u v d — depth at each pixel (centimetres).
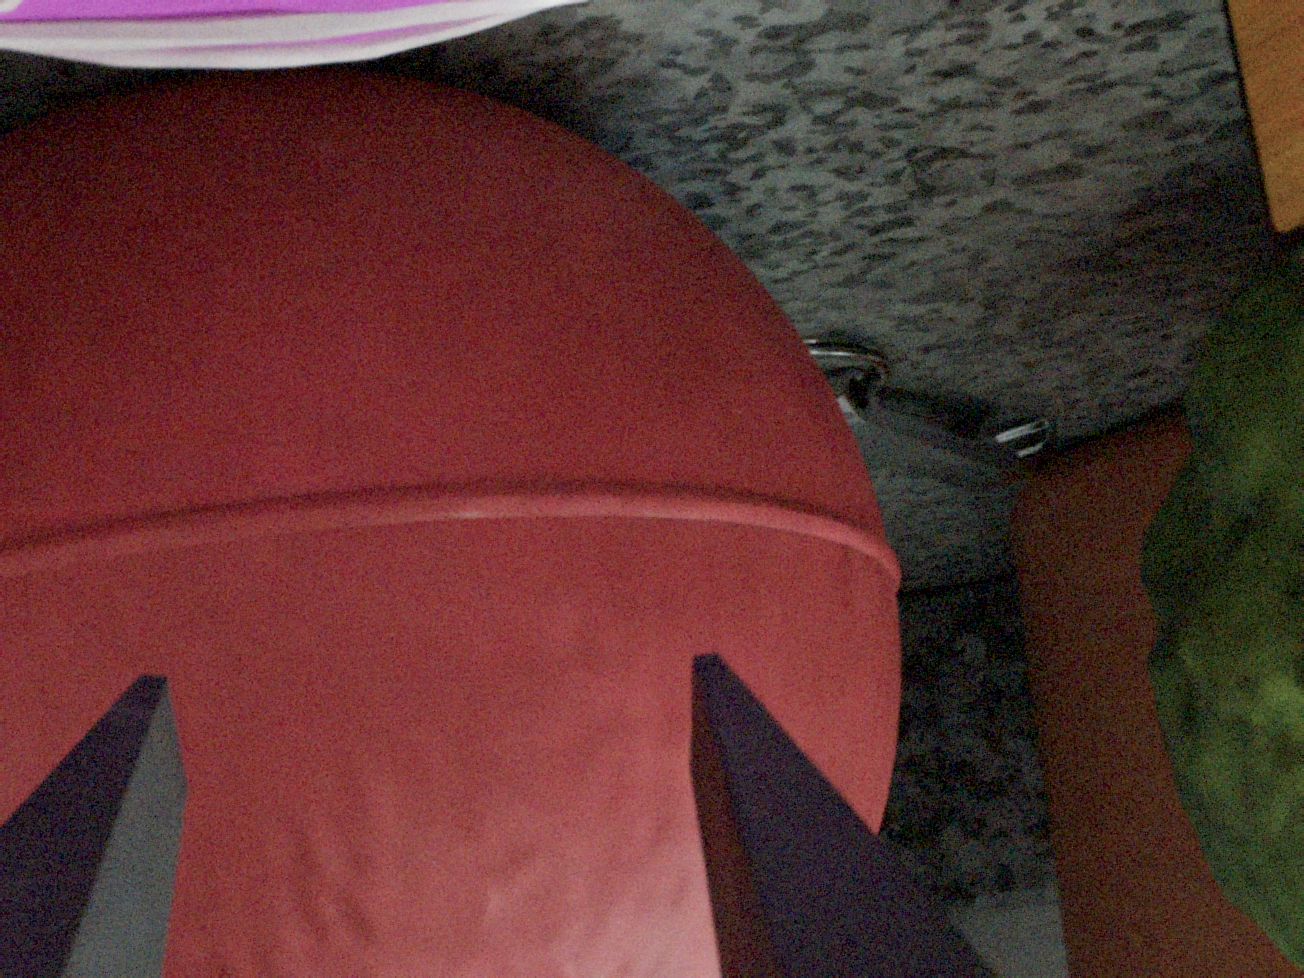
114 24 18.1
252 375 23.4
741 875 14.2
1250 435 32.3
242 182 24.8
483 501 23.4
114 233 24.5
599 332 24.8
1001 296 38.7
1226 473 32.9
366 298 24.0
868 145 32.1
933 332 39.9
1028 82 30.9
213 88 26.6
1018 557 48.8
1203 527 34.2
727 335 26.1
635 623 23.9
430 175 25.3
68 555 22.9
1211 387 32.9
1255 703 32.0
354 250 24.3
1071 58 30.4
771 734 14.7
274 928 23.0
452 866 23.2
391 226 24.6
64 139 26.0
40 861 13.9
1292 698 31.6
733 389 25.6
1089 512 46.4
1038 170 33.8
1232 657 32.0
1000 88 31.0
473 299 24.3
